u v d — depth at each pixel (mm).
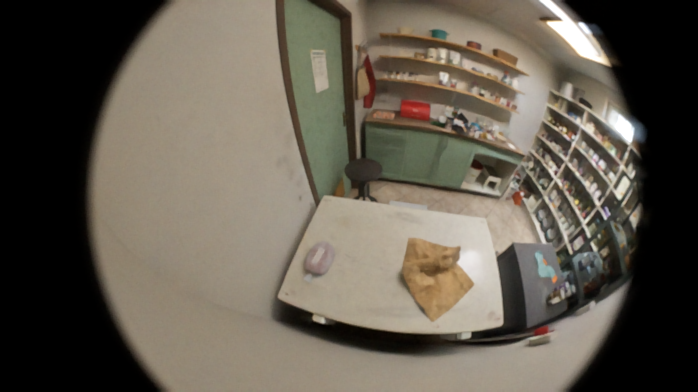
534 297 391
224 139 313
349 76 1196
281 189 633
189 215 232
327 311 496
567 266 790
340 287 566
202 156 254
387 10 1008
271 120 485
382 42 1364
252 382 69
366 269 620
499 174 1982
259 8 180
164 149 140
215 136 280
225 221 358
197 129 218
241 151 387
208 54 148
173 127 149
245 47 243
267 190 544
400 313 488
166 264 147
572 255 379
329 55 867
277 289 631
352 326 1061
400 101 1915
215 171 305
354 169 1331
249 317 376
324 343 479
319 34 653
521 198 1815
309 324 983
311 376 156
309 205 914
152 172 118
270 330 358
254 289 474
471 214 1847
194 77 148
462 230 729
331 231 751
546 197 1321
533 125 1399
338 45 935
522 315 373
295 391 92
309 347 349
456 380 156
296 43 520
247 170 428
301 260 643
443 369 251
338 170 1583
